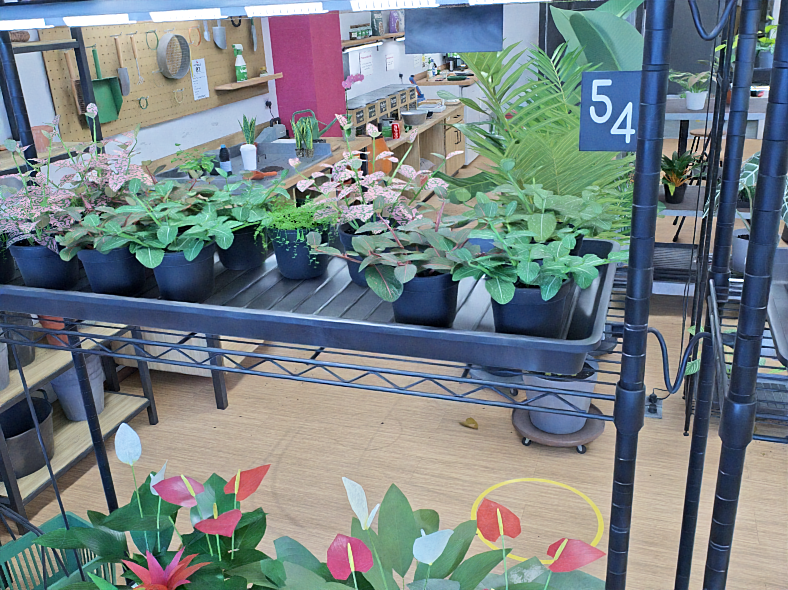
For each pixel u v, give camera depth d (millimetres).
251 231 939
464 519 2622
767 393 3050
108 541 1299
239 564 1224
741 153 805
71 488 2923
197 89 4130
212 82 4267
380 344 714
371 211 739
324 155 4314
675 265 4153
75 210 867
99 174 1019
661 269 4070
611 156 2629
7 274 962
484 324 768
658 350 3748
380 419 3278
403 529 1246
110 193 950
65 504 2829
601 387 3433
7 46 1084
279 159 4276
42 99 3139
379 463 2967
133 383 3726
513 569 1212
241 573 1191
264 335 760
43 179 868
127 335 3514
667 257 4278
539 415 2958
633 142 842
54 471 2794
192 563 1226
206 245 843
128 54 3582
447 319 743
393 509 1275
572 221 2585
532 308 678
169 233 787
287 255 902
